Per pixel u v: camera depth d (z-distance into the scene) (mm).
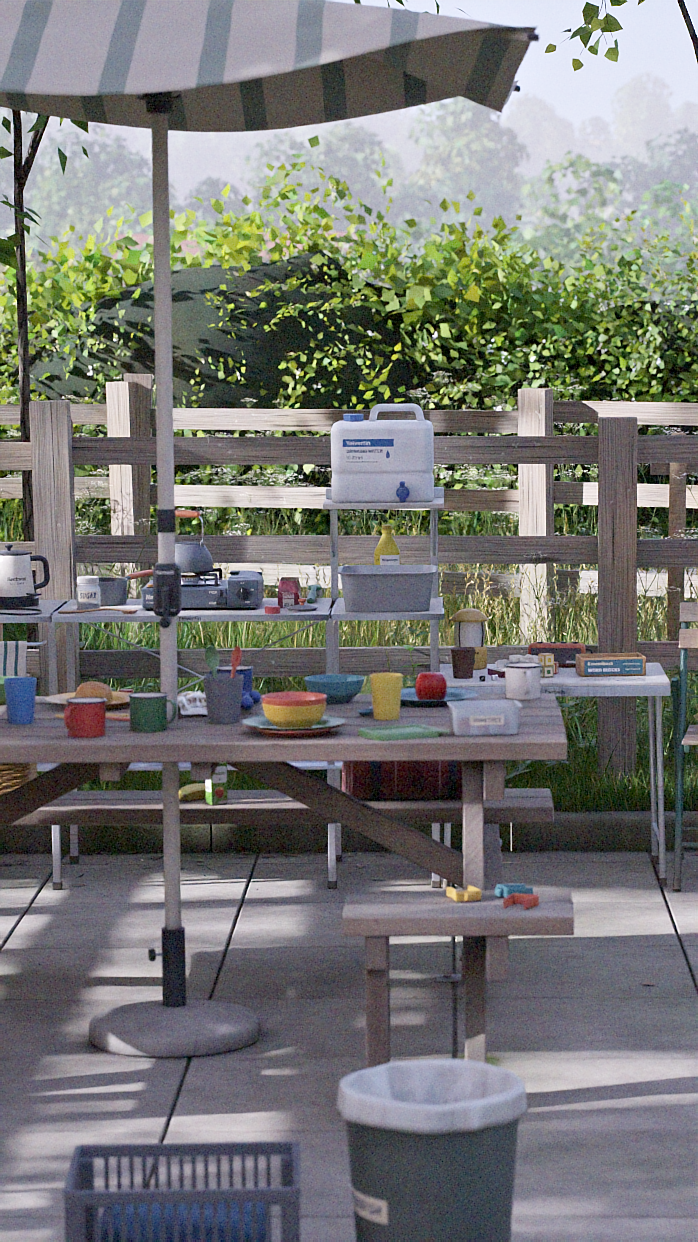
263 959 8132
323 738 6864
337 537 9386
